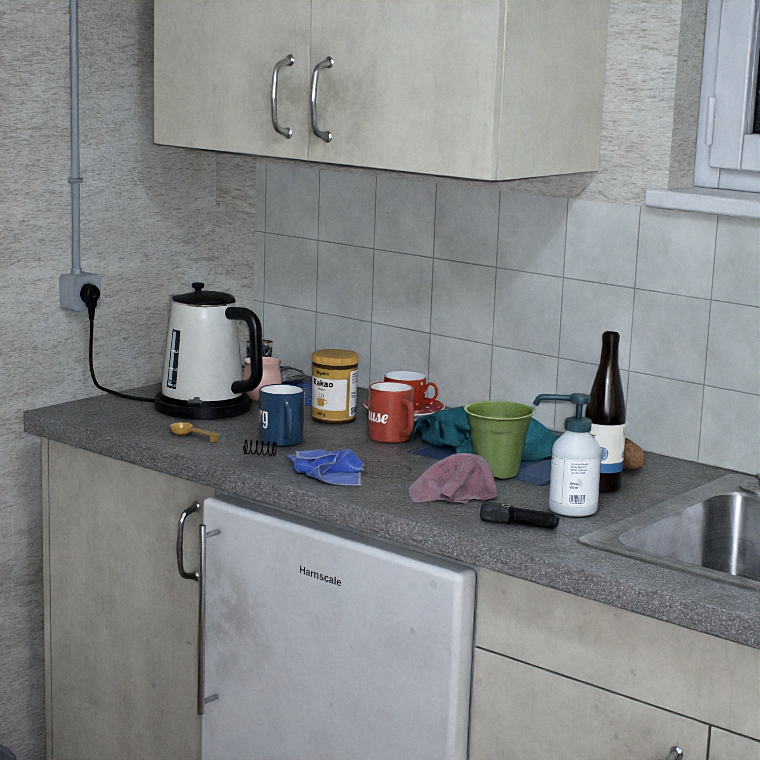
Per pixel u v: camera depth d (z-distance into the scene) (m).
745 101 2.678
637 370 2.817
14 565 3.161
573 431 2.422
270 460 2.689
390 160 2.680
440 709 2.411
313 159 2.790
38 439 3.154
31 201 3.041
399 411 2.809
